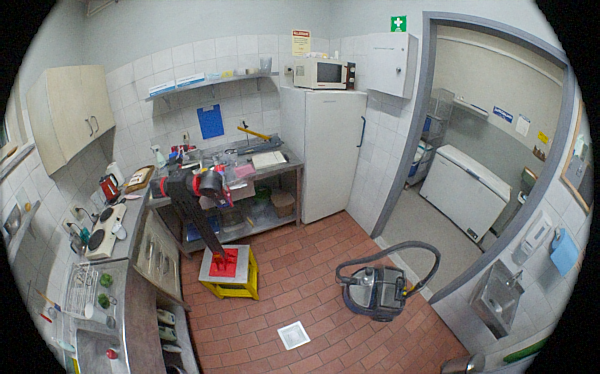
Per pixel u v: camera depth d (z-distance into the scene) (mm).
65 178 441
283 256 1648
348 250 1681
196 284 1309
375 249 1660
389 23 804
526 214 310
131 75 847
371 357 769
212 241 910
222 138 1623
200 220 798
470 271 683
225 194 817
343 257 1616
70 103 322
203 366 666
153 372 233
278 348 906
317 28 1337
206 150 1582
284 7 1092
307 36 1361
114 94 829
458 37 1153
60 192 375
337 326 1051
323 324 1075
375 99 1269
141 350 285
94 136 645
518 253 330
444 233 1688
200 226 825
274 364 785
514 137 944
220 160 1483
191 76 1032
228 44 1141
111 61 641
